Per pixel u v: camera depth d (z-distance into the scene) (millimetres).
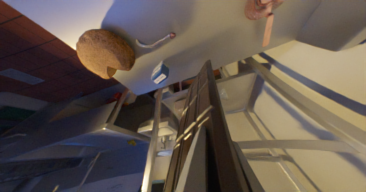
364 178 378
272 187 757
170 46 327
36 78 1519
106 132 934
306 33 316
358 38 261
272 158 605
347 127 279
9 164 1260
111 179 1245
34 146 1074
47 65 1368
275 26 309
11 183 1653
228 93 633
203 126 55
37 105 1832
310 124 427
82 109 1739
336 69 315
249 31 309
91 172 1420
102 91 1478
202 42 322
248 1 261
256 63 478
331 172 452
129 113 1891
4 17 1047
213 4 257
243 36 318
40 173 1663
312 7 291
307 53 355
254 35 319
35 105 1819
